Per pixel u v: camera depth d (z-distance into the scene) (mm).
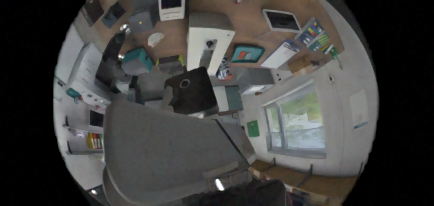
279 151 1796
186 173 59
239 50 546
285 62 706
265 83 1787
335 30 203
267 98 2129
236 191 76
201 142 92
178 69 565
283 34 410
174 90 123
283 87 1623
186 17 300
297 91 1445
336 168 393
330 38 304
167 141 66
